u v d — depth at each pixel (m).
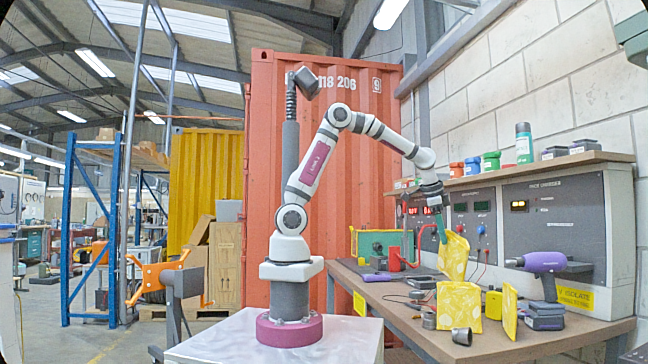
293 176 0.790
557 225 1.022
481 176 1.316
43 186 7.140
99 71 6.420
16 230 4.065
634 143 0.876
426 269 1.811
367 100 2.727
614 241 0.826
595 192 0.882
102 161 14.242
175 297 1.870
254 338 0.748
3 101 10.373
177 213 4.737
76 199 11.317
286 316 0.731
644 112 0.831
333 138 0.817
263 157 2.503
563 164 0.922
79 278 5.327
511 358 0.703
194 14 6.705
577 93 1.088
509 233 1.255
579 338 0.750
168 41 7.977
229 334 0.768
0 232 1.508
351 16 5.166
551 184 1.053
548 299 0.826
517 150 1.245
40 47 7.798
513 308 0.758
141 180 5.193
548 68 1.219
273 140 2.534
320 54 7.696
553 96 1.201
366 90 2.737
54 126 13.778
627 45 0.510
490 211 1.376
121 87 11.308
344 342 0.730
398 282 1.521
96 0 6.346
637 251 0.854
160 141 14.861
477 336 0.801
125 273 3.092
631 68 0.863
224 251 3.591
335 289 2.528
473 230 1.492
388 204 2.714
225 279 3.565
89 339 2.690
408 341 0.964
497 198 1.337
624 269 0.828
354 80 2.753
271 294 0.758
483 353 0.693
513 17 1.403
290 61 2.645
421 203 2.017
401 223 2.311
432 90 2.195
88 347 2.513
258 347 0.694
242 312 0.956
